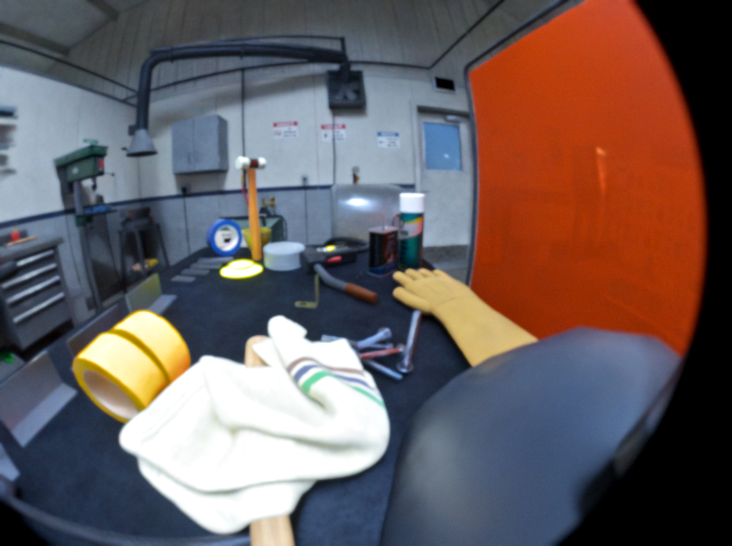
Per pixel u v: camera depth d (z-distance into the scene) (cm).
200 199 291.7
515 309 80.8
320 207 286.8
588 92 31.2
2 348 67.8
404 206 55.9
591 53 22.2
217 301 45.7
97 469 8.7
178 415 15.4
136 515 6.1
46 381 14.3
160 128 276.4
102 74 261.3
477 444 6.4
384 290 47.9
